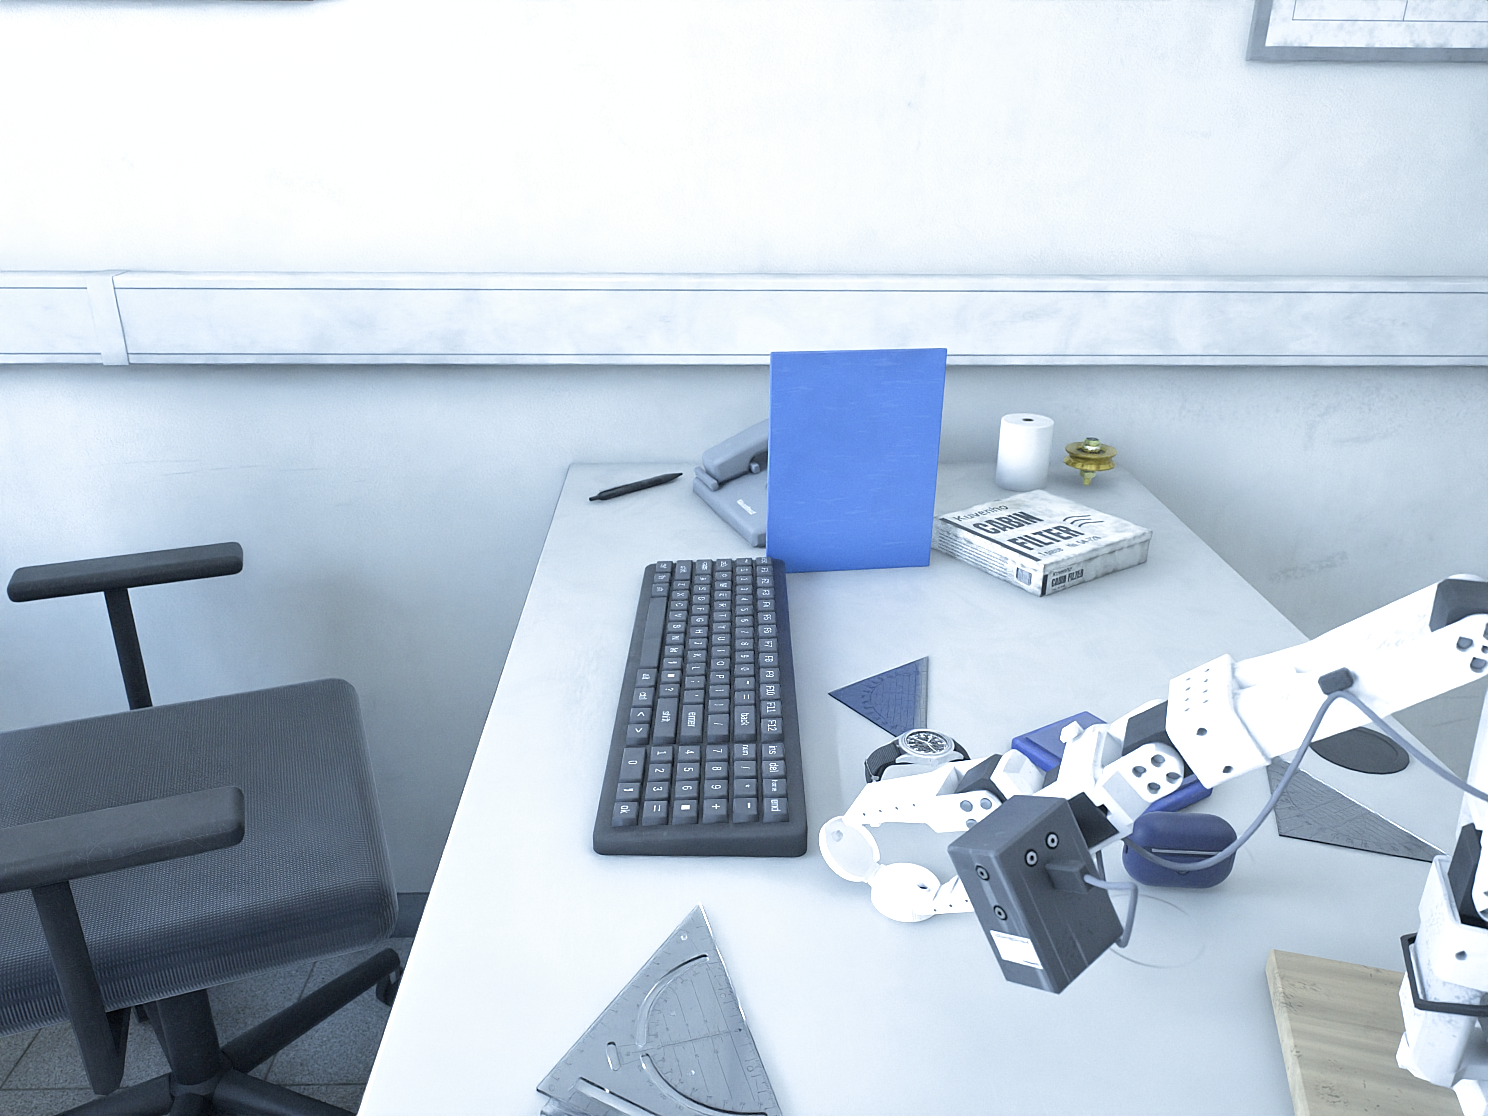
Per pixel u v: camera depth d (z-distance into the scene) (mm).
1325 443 1465
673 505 1302
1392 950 646
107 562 1358
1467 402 1448
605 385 1408
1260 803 776
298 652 1541
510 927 657
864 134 1302
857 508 1108
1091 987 617
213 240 1328
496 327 1328
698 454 1447
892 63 1274
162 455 1428
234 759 1261
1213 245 1362
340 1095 1460
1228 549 1520
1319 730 470
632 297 1319
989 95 1290
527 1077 559
